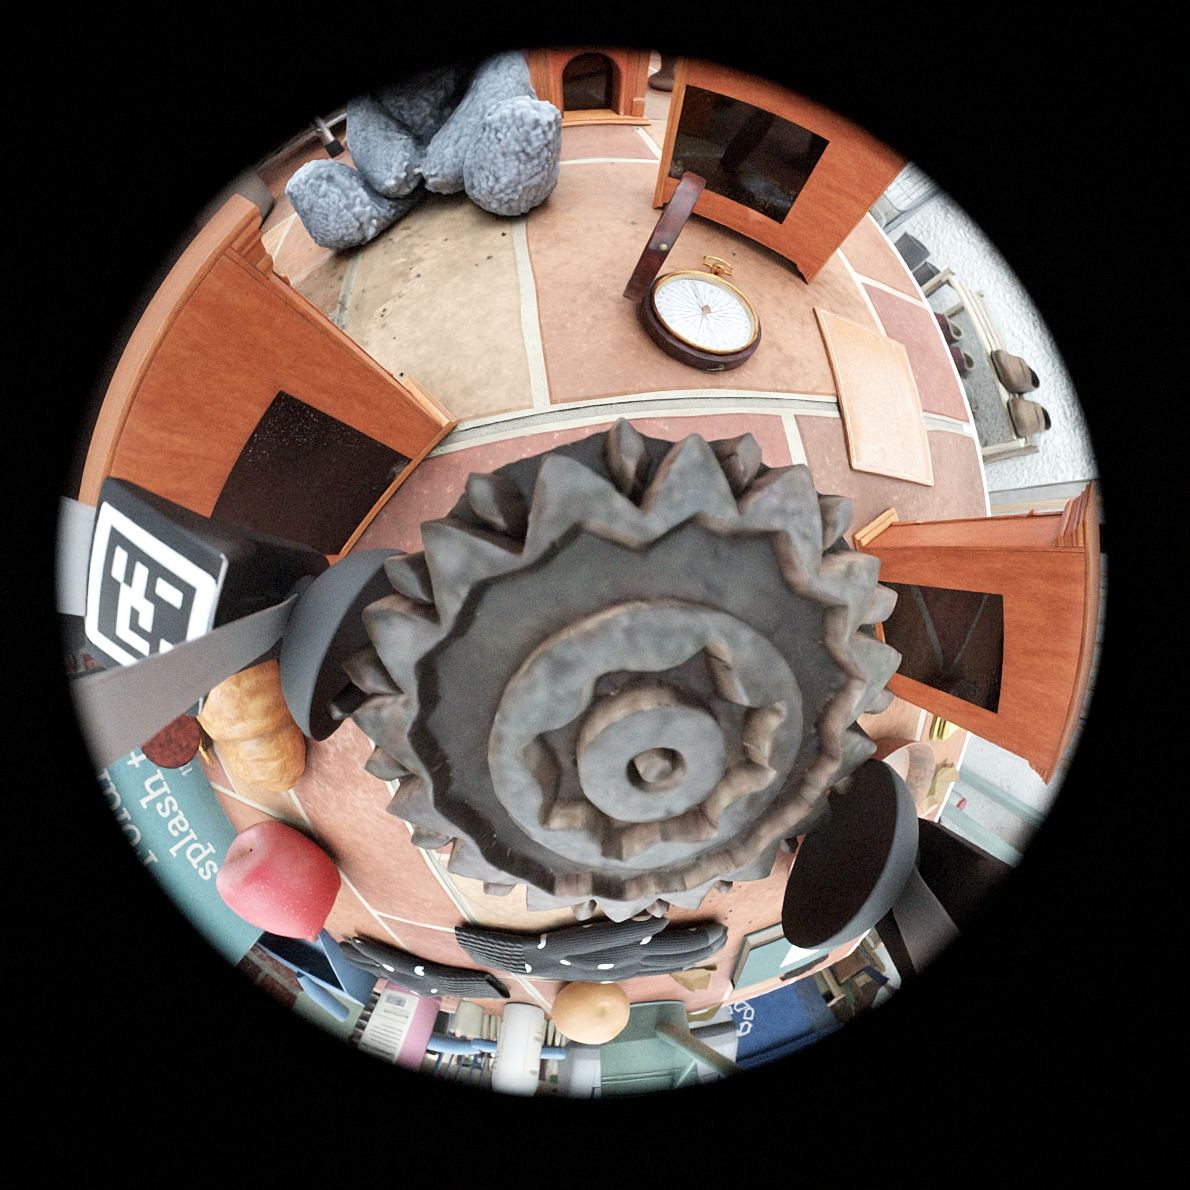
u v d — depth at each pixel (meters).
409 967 0.125
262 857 0.081
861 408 0.109
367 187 0.073
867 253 0.103
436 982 0.125
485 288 0.112
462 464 0.118
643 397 0.116
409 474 0.118
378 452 0.091
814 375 0.112
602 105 0.085
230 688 0.081
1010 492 0.415
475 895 0.132
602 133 0.100
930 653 0.084
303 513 0.079
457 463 0.118
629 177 0.105
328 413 0.061
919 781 0.110
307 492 0.075
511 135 0.055
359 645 0.061
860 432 0.110
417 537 0.119
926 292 0.336
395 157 0.060
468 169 0.073
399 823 0.129
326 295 0.110
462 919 0.135
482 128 0.052
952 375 0.107
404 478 0.116
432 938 0.139
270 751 0.092
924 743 0.100
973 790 0.424
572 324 0.113
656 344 0.113
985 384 0.363
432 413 0.109
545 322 0.113
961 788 0.480
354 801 0.129
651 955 0.113
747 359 0.110
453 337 0.114
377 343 0.114
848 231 0.063
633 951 0.111
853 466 0.112
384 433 0.086
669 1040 0.086
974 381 0.398
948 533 0.070
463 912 0.135
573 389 0.115
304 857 0.103
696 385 0.114
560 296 0.112
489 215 0.108
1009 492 0.419
